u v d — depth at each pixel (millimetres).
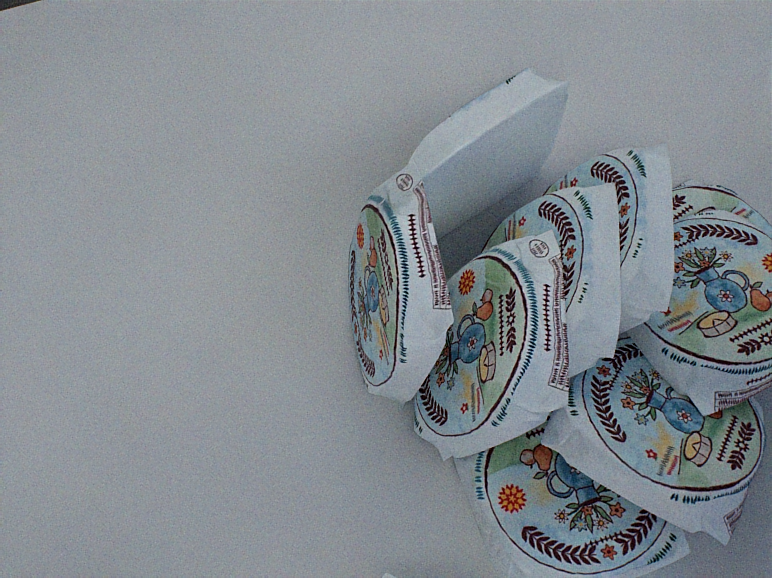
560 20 857
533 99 665
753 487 675
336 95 825
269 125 812
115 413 705
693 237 692
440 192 687
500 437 627
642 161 654
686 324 650
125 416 704
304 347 725
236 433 697
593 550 631
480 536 663
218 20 862
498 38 849
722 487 610
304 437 695
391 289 623
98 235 769
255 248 762
